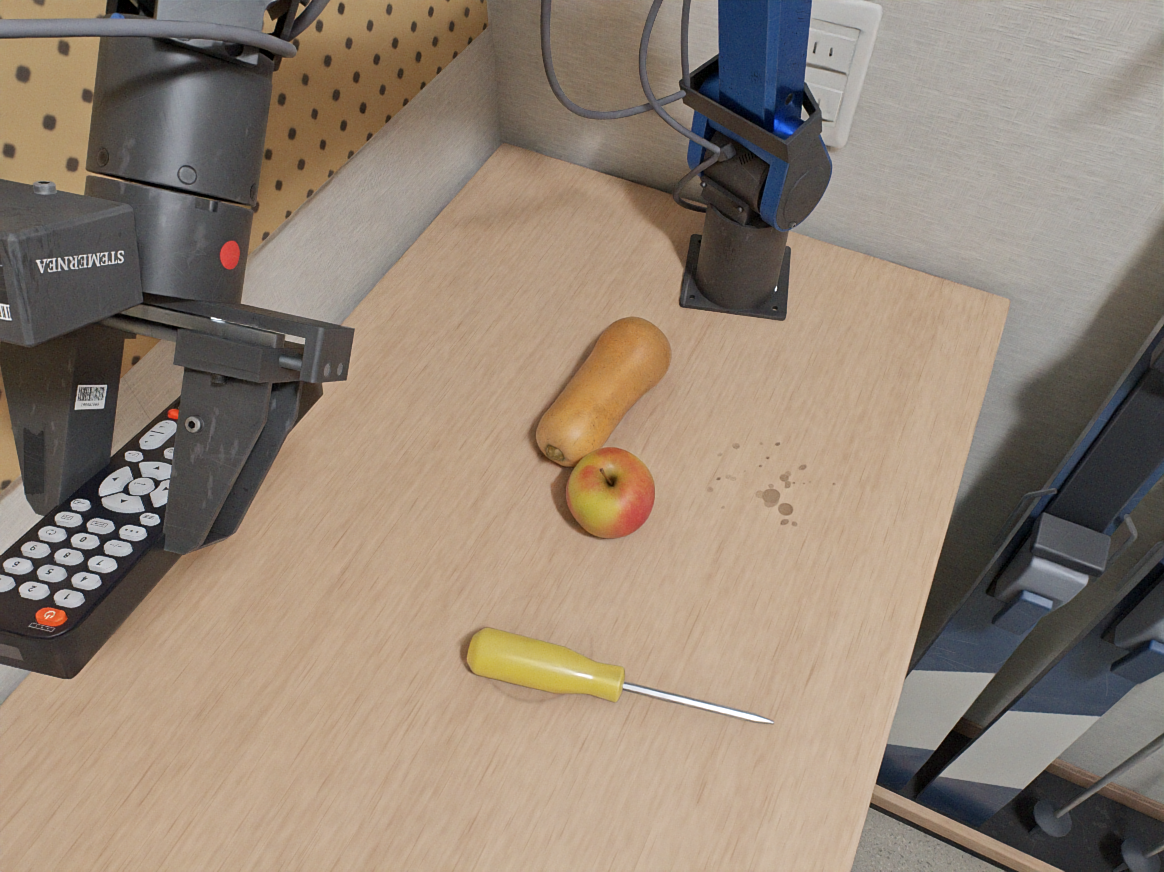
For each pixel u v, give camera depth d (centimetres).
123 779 52.4
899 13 64.7
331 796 51.9
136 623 58.2
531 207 83.2
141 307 32.9
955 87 66.8
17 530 52.6
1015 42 62.6
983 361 72.3
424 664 56.7
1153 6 57.4
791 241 80.7
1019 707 105.1
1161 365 64.6
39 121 42.9
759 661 57.0
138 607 58.9
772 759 53.4
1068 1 59.3
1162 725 114.2
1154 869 118.9
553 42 79.5
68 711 54.7
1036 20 61.0
